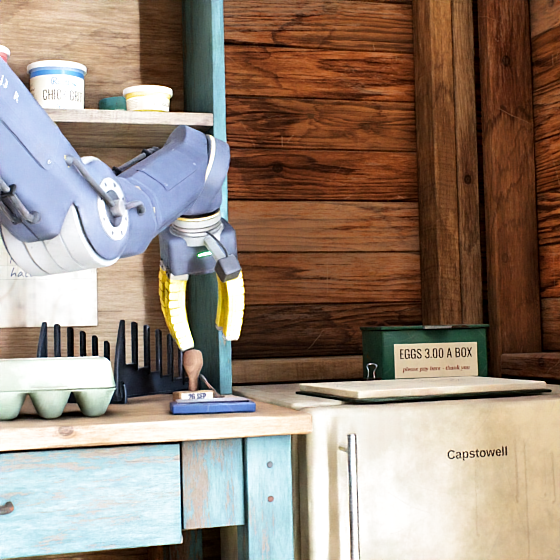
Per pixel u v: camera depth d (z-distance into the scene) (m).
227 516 1.238
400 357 1.708
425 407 1.390
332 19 2.038
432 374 1.717
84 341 1.616
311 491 1.340
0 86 0.835
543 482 1.431
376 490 1.362
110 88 1.801
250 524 1.236
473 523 1.398
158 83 1.825
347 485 1.351
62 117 1.556
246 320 1.956
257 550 1.236
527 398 1.441
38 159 0.885
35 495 1.160
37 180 0.897
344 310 2.012
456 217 1.991
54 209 0.926
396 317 2.041
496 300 1.952
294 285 1.986
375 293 2.032
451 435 1.396
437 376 1.718
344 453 1.352
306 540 1.349
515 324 1.955
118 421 1.191
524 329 1.960
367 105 2.049
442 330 1.724
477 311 1.993
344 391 1.425
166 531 1.199
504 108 1.973
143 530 1.192
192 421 1.198
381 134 2.054
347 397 1.419
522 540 1.417
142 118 1.590
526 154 1.981
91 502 1.177
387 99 2.063
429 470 1.384
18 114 0.855
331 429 1.349
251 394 1.608
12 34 1.759
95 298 1.772
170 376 1.569
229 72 1.975
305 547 1.353
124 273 1.790
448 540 1.387
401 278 2.049
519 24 1.991
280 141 1.995
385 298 2.037
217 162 1.292
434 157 1.990
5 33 1.756
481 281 1.999
